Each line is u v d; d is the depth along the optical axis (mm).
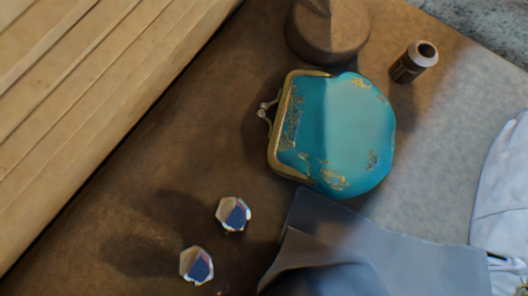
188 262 329
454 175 384
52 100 238
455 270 336
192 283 326
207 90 423
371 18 451
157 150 400
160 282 356
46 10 179
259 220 373
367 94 393
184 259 331
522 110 384
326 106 395
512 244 318
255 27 451
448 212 372
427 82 421
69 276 359
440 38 440
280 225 371
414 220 370
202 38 439
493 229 336
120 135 409
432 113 408
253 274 356
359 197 379
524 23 1195
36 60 207
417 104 412
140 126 421
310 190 381
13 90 201
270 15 456
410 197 378
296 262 327
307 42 412
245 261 360
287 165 380
